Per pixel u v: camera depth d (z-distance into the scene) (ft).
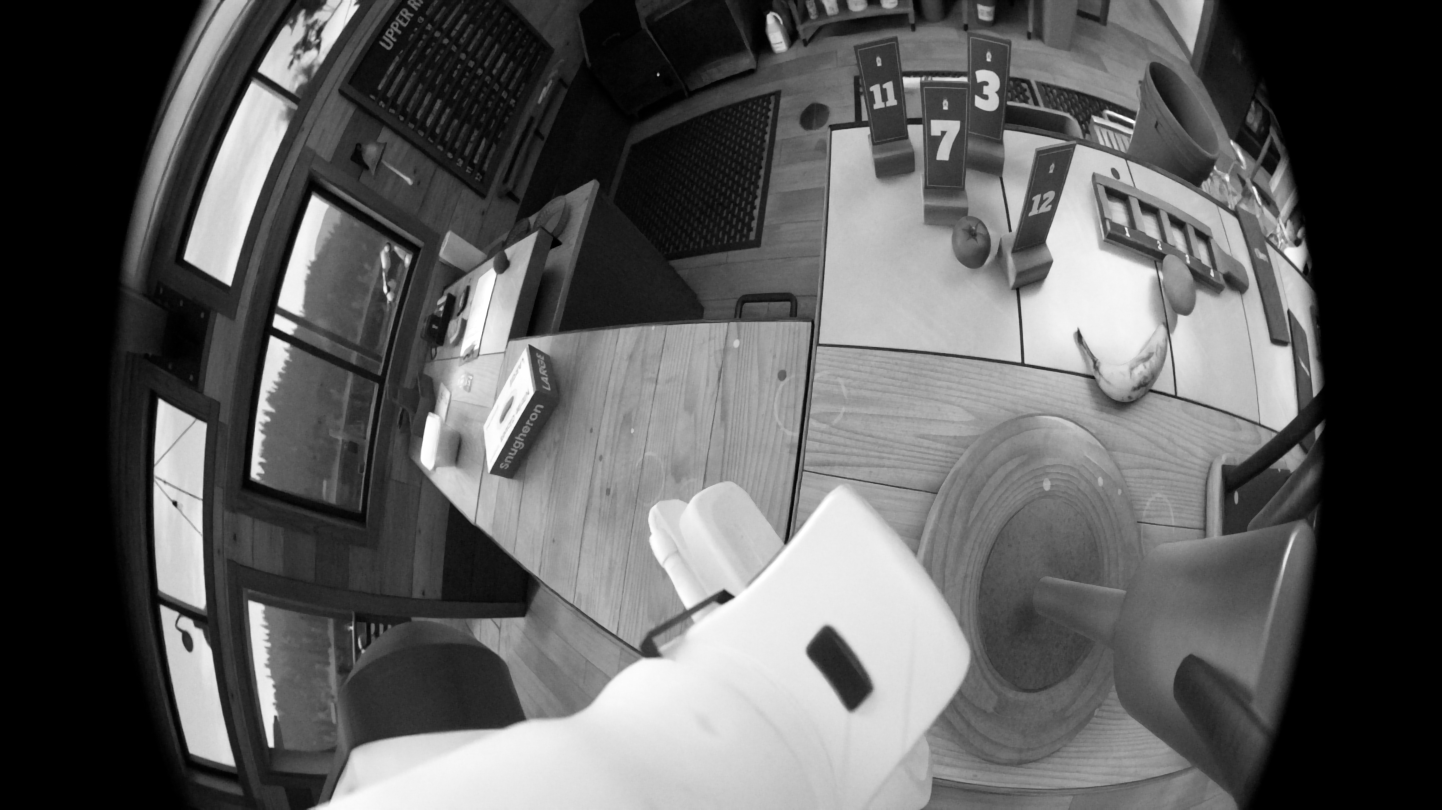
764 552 0.667
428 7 3.463
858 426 1.473
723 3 5.539
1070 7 2.338
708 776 0.210
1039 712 0.781
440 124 4.594
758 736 0.247
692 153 7.495
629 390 2.179
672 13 5.890
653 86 7.792
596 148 8.328
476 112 5.190
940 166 1.201
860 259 1.590
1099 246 0.933
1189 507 0.528
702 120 7.595
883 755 0.258
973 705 0.935
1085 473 0.851
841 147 1.744
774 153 6.345
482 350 3.585
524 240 3.546
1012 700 0.856
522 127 6.329
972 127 1.201
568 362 2.573
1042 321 1.098
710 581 0.578
